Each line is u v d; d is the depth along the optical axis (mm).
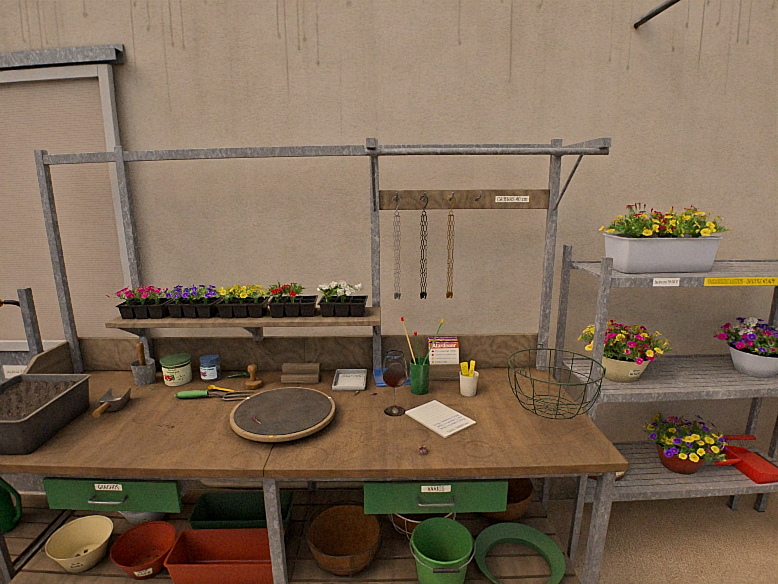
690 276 1567
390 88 1880
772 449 2105
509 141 1930
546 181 1969
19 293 1870
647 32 1822
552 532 1818
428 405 1651
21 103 1846
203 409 1647
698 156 1941
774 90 1871
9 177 1919
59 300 1890
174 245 2035
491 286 2081
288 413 1526
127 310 1731
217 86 1876
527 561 1674
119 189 1781
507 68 1860
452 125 1915
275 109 1899
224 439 1445
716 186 1972
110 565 1653
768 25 1808
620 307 2105
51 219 1808
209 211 2000
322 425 1461
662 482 1840
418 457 1340
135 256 1847
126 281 2012
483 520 1900
